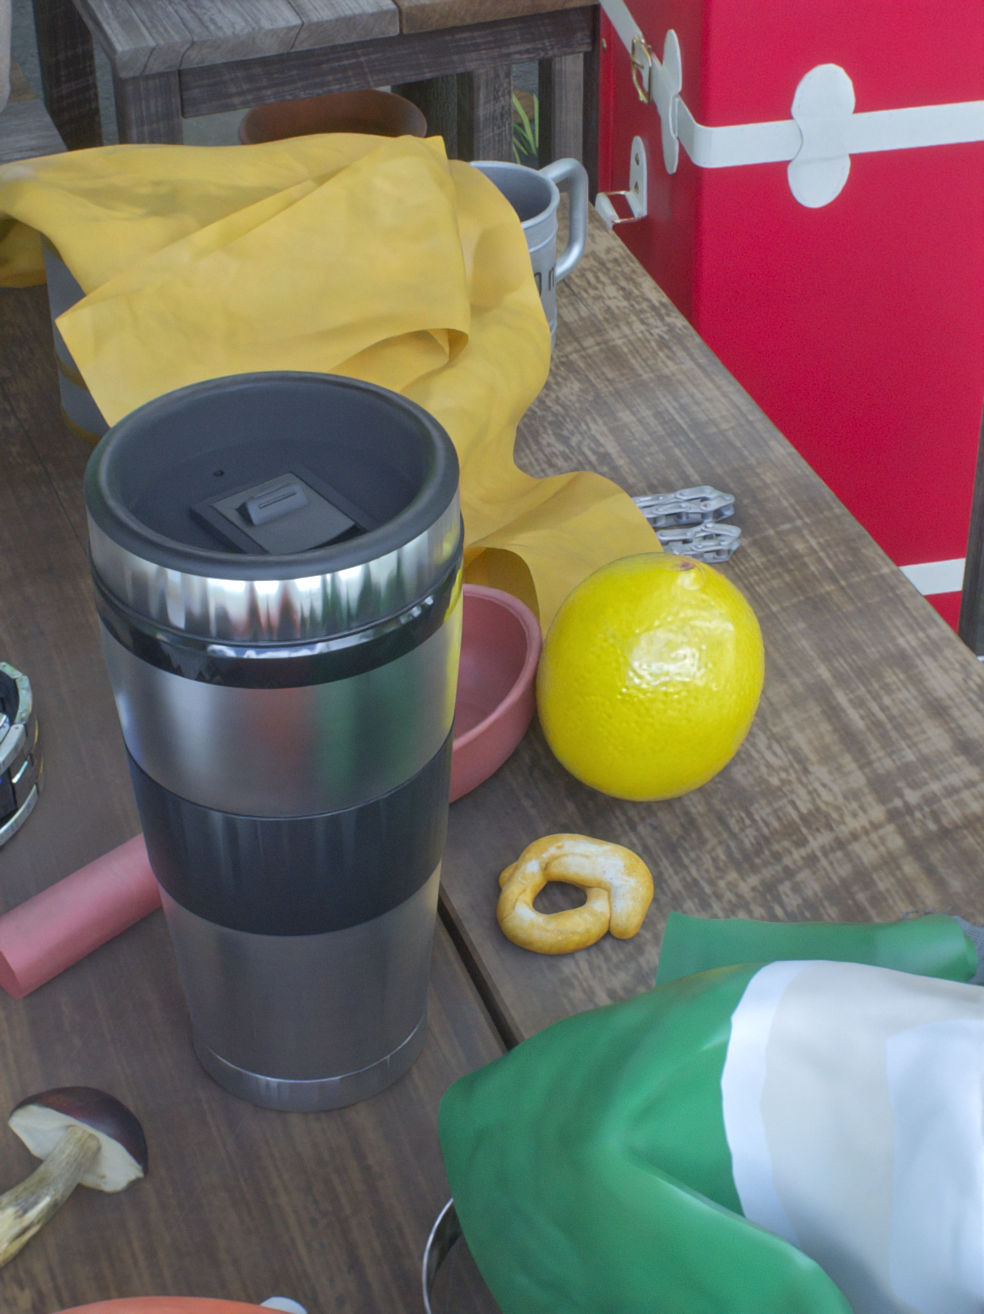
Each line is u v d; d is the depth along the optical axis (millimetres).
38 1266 646
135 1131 647
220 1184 667
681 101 1657
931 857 761
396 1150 675
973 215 1701
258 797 610
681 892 750
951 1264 517
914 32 1618
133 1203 662
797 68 1616
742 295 1702
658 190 1751
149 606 586
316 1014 660
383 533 580
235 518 607
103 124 2974
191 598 578
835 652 837
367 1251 649
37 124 2213
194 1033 694
